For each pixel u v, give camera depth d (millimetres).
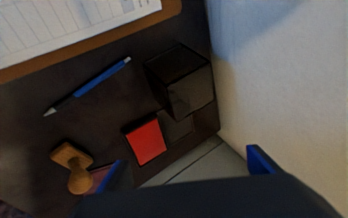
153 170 525
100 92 349
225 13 344
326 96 273
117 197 100
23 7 248
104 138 400
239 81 406
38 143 341
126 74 356
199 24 380
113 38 313
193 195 94
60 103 317
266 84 349
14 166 341
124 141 429
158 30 345
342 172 319
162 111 436
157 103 422
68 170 396
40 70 291
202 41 402
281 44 286
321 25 234
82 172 335
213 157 598
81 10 276
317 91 279
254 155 147
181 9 345
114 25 304
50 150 357
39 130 331
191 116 482
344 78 243
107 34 306
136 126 407
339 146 298
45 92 308
